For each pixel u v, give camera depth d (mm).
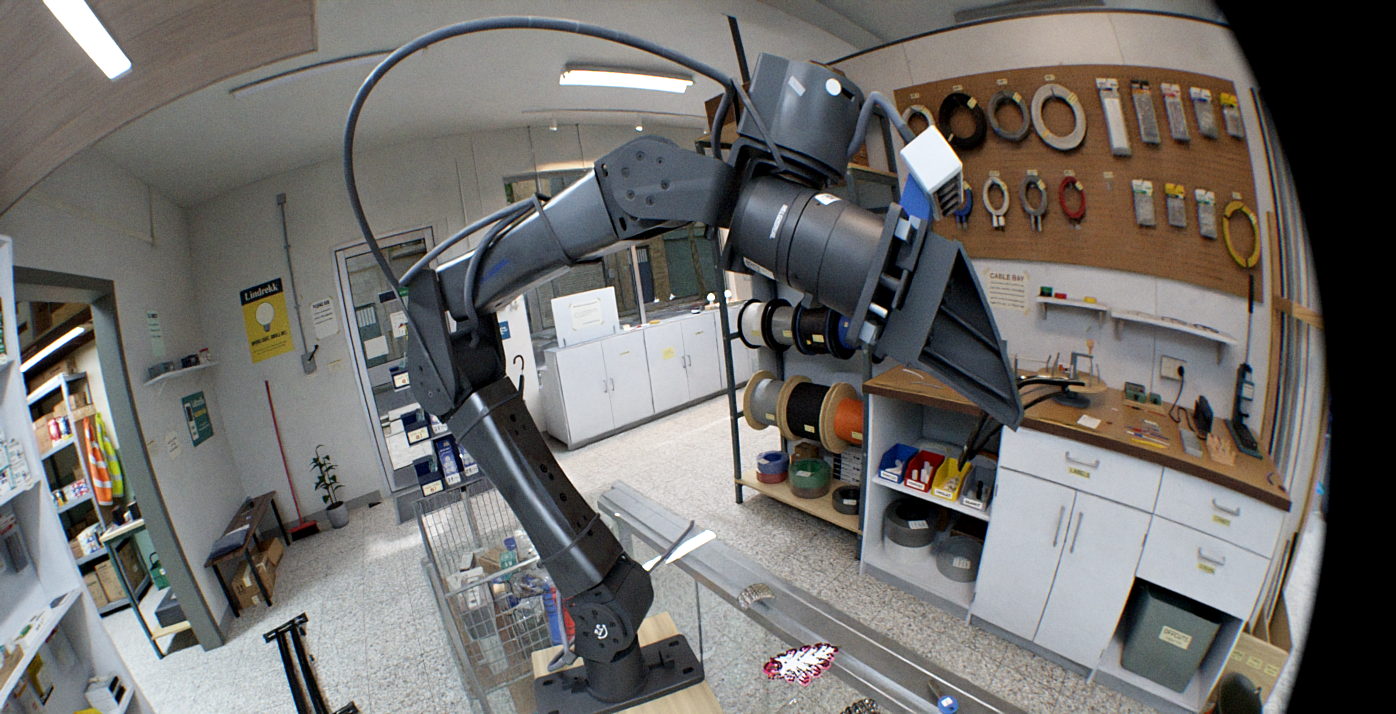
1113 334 953
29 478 561
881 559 1797
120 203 1427
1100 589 804
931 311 187
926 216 192
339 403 3595
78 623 722
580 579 403
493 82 2776
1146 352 815
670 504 2937
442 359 384
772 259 255
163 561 1760
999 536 1193
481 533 3017
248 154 2314
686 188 256
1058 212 1033
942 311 198
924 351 211
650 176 263
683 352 4562
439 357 385
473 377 408
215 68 743
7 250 407
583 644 424
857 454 2276
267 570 2613
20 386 543
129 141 1241
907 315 197
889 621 1571
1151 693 546
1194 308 545
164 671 1711
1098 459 803
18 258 565
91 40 266
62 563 688
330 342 3466
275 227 3014
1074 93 746
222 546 2189
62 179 791
